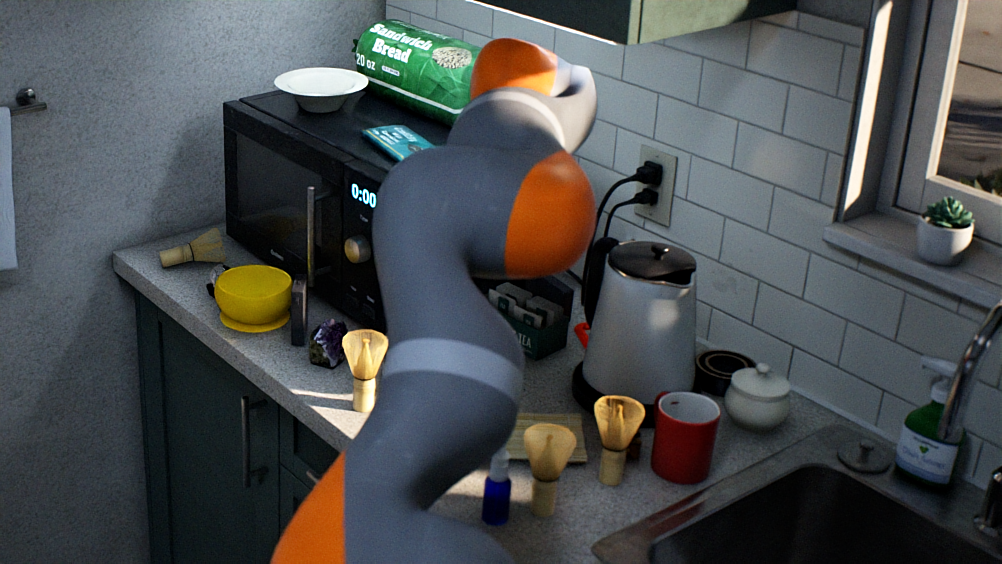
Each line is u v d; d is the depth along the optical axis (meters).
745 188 1.804
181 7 2.229
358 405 1.801
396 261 1.282
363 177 1.916
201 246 2.243
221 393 2.179
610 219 1.921
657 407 1.611
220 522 2.307
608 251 1.804
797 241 1.744
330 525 1.141
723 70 1.790
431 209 1.289
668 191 1.929
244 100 2.242
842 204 1.675
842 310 1.702
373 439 1.182
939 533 1.500
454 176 1.295
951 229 1.523
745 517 1.595
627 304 1.701
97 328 2.375
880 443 1.659
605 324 1.738
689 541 1.545
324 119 2.133
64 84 2.168
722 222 1.855
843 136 1.640
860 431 1.696
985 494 1.547
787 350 1.801
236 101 2.243
